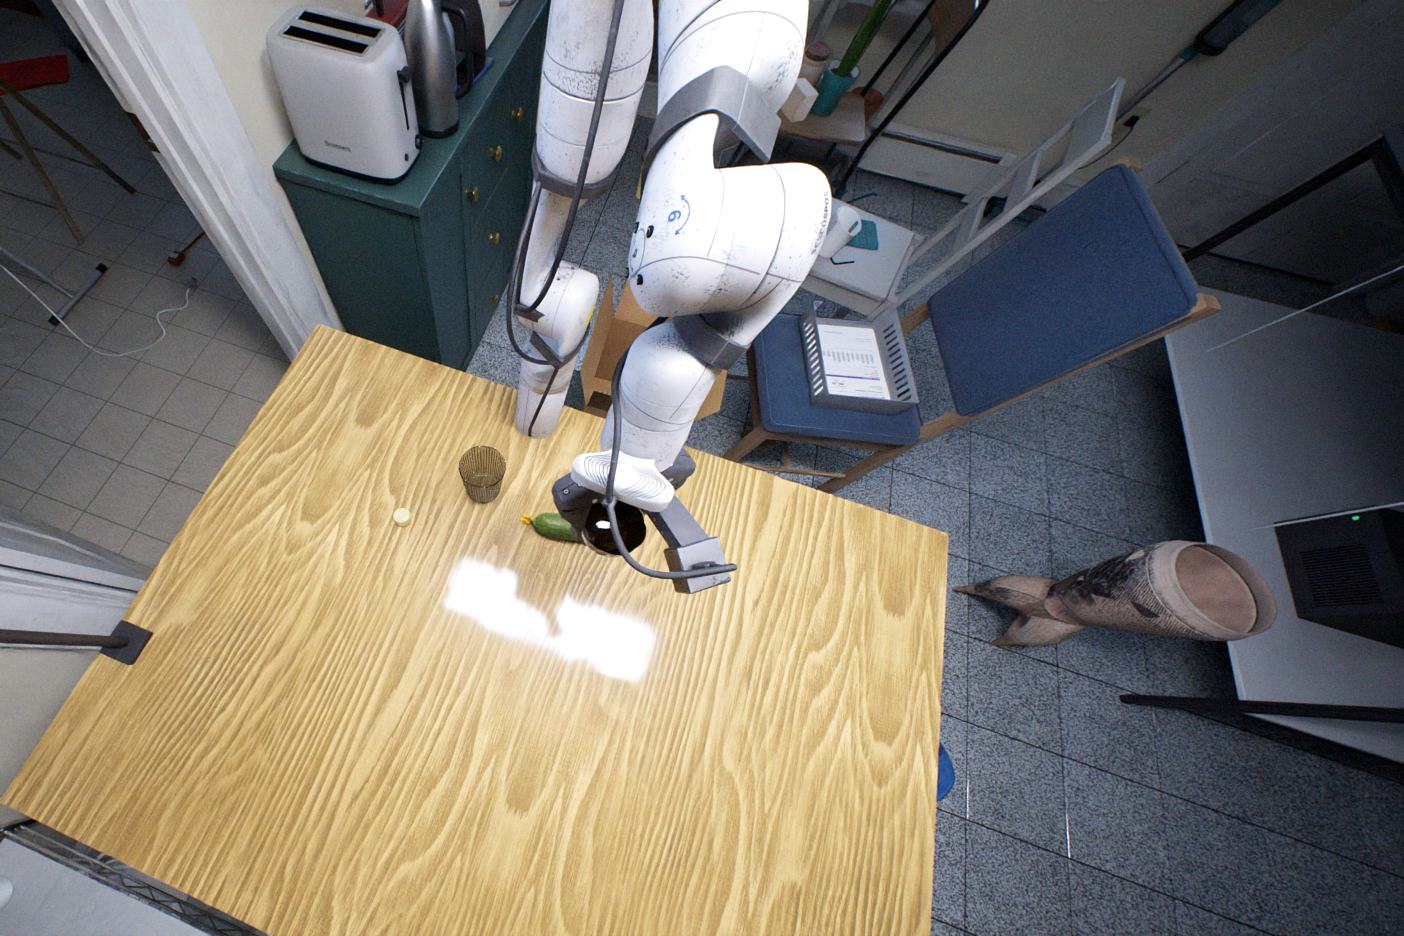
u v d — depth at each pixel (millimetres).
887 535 770
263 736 645
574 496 403
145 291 1840
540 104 361
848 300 1384
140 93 705
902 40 1504
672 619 714
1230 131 1714
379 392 843
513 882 593
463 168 1037
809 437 1200
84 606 854
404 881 591
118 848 596
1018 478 1640
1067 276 878
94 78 2297
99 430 1622
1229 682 1413
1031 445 1688
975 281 1041
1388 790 1319
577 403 1706
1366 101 1558
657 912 586
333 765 634
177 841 600
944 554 760
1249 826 1280
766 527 770
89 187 2034
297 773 630
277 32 743
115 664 673
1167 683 1408
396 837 607
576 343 578
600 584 730
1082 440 1701
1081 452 1683
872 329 1221
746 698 676
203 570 723
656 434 325
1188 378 1525
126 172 2072
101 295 1828
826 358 1184
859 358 1186
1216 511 1359
